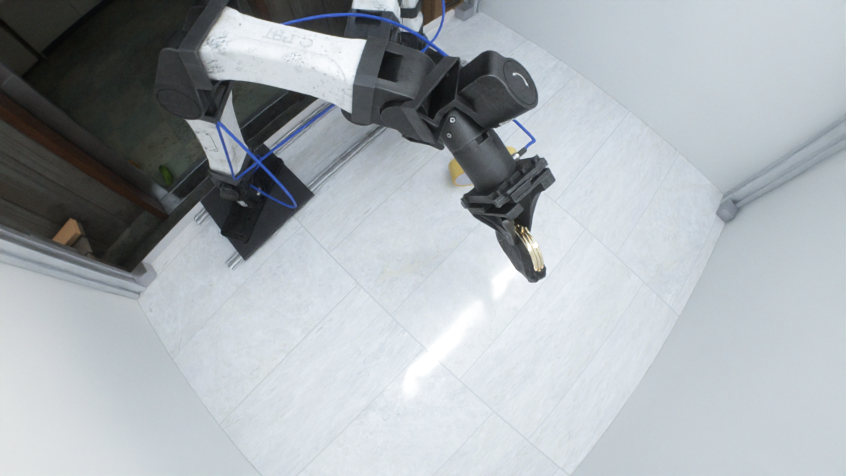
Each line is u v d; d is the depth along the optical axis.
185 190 1.501
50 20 1.742
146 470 0.332
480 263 0.672
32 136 0.713
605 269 0.672
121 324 0.519
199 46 0.244
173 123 1.634
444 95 0.330
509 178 0.367
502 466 0.556
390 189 0.716
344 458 0.556
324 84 0.307
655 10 0.559
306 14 1.299
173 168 1.543
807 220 0.417
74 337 0.383
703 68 0.570
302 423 0.572
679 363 0.528
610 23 0.660
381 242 0.681
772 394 0.298
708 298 0.582
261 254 0.668
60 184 0.897
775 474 0.224
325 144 0.749
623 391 0.597
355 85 0.292
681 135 0.731
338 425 0.574
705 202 0.729
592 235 0.695
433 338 0.627
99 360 0.403
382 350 0.618
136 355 0.498
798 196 0.476
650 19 0.582
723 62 0.526
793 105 0.462
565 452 0.563
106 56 1.857
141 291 0.628
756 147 0.586
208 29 0.248
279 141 0.728
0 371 0.230
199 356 0.601
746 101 0.540
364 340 0.623
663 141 0.780
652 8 0.560
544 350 0.623
